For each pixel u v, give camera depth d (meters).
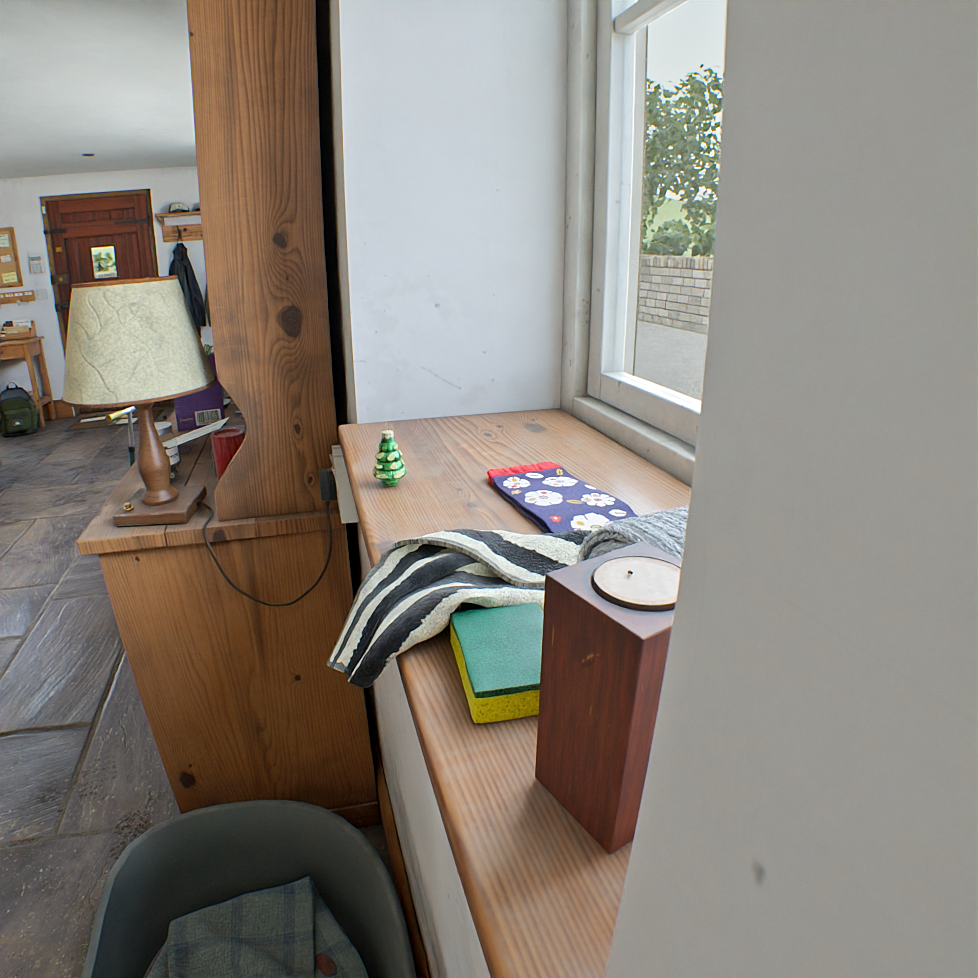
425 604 0.383
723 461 0.104
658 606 0.217
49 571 2.581
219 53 0.825
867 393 0.073
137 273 5.185
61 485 3.649
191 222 5.131
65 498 3.430
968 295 0.058
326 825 1.154
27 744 1.588
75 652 2.023
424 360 0.900
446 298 0.878
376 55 0.738
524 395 0.963
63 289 5.016
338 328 1.168
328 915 1.111
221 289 0.947
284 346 1.007
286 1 0.824
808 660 0.087
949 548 0.063
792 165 0.079
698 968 0.120
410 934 1.012
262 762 1.265
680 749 0.124
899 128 0.062
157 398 0.934
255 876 1.192
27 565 2.629
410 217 0.825
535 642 0.352
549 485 0.630
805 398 0.083
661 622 0.210
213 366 1.634
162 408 5.588
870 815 0.075
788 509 0.089
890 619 0.072
